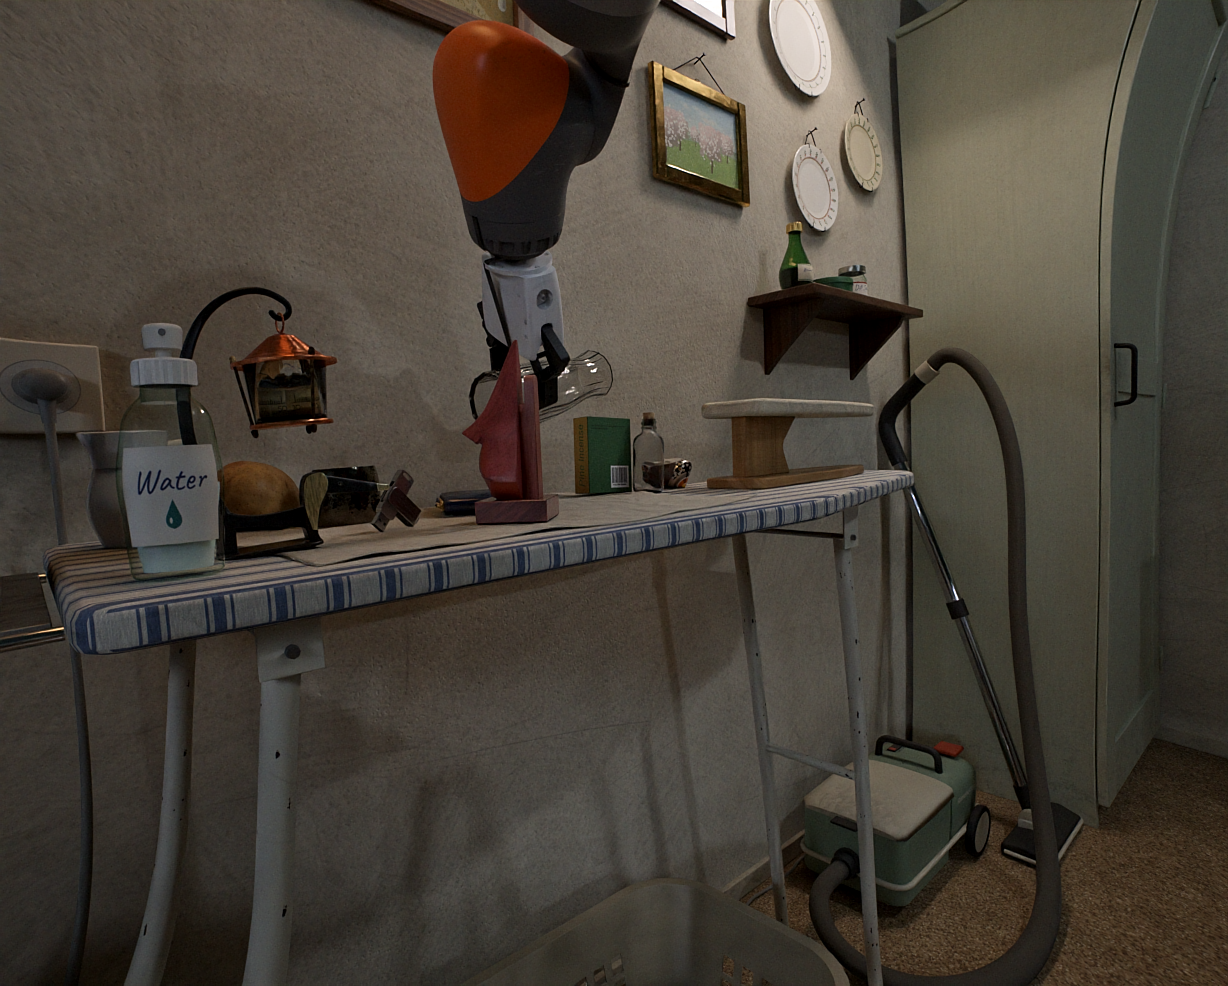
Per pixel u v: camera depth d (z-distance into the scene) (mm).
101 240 650
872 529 1706
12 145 620
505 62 559
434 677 908
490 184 629
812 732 1542
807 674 1521
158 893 585
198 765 718
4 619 351
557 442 1036
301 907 793
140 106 671
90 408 636
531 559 459
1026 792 1499
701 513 592
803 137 1467
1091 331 1460
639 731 1170
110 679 663
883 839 1266
